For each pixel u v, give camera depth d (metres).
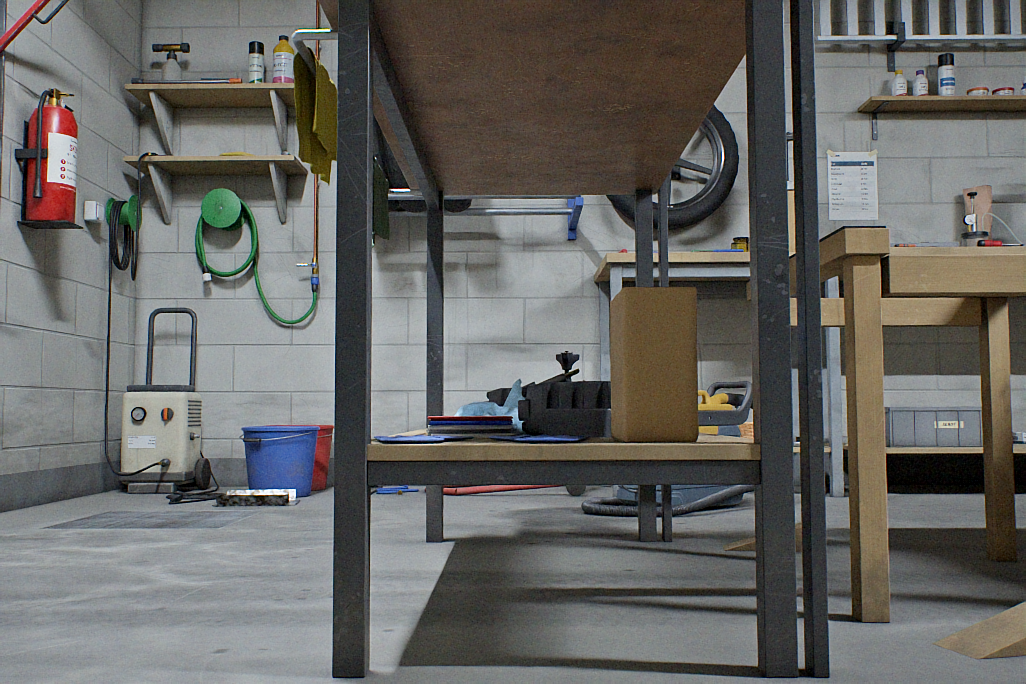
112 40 4.028
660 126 1.914
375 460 1.215
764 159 1.231
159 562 2.108
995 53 4.296
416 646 1.353
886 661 1.266
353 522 1.207
